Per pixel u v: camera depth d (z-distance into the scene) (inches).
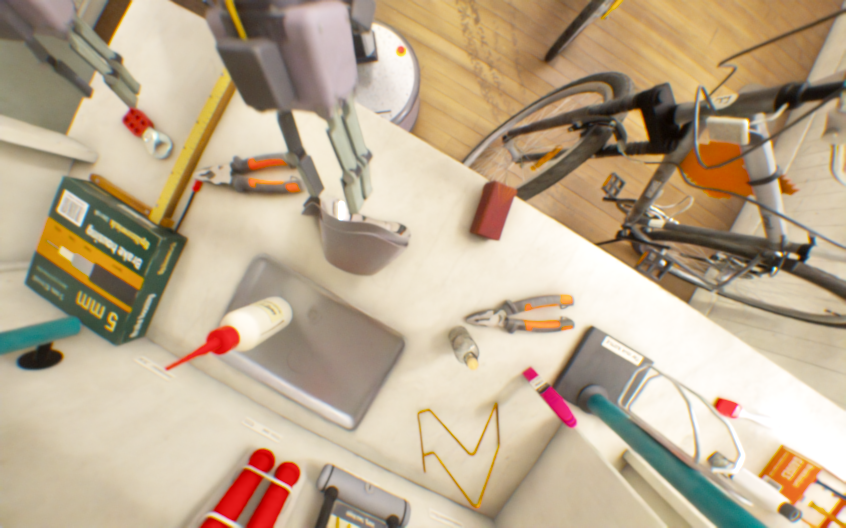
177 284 15.17
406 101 35.69
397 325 15.64
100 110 14.26
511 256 15.48
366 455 16.25
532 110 37.46
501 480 16.60
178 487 9.78
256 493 10.85
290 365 15.53
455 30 44.70
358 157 8.50
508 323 14.93
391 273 15.40
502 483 16.62
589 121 20.49
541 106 36.18
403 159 14.92
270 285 15.14
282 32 4.75
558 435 16.08
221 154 14.66
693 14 45.22
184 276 15.14
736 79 46.33
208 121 13.95
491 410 16.19
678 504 12.68
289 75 5.51
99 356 12.61
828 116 9.08
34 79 23.08
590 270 15.65
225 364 15.60
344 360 15.57
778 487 16.00
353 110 7.34
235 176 13.93
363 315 14.68
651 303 15.91
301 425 16.01
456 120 45.91
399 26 44.44
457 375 15.96
